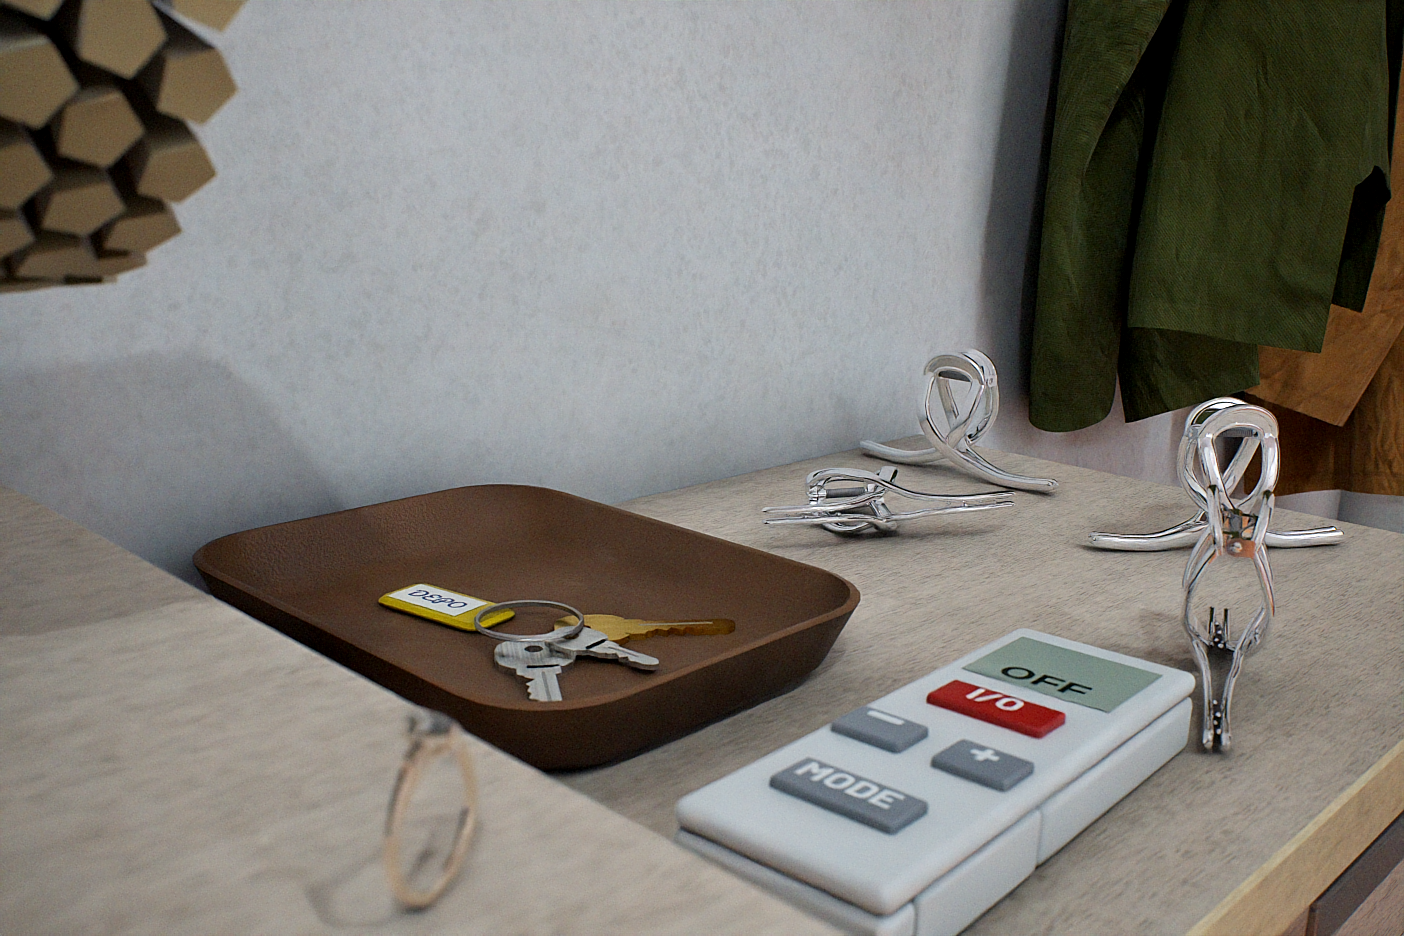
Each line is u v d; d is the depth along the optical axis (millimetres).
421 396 496
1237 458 539
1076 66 694
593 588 455
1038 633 373
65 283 218
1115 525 565
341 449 476
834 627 379
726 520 555
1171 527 535
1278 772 342
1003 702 316
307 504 470
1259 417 518
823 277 650
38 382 397
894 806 264
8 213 185
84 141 181
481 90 489
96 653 240
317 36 439
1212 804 324
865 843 254
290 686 229
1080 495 612
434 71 474
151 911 162
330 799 191
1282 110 661
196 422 435
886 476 535
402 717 218
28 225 192
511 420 529
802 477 630
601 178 538
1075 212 713
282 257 446
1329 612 464
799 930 163
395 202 472
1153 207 694
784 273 629
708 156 579
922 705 320
